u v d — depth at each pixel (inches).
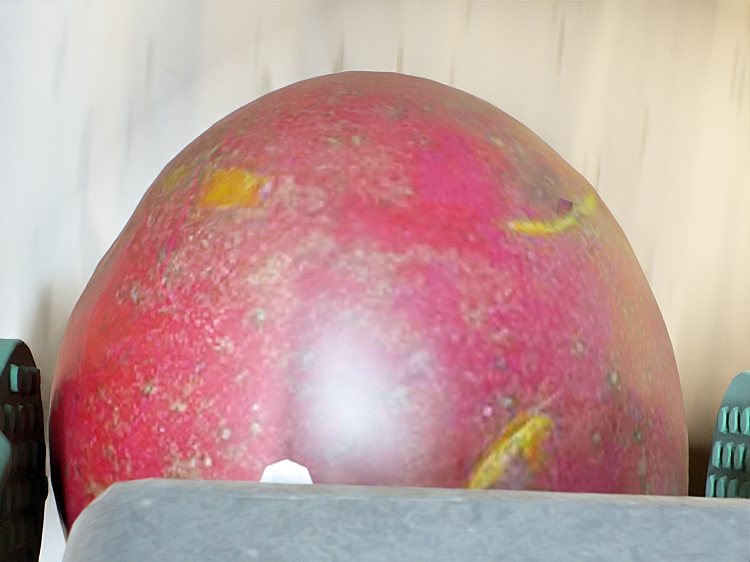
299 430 5.36
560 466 5.69
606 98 7.96
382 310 5.38
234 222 5.48
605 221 6.23
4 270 7.59
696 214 8.18
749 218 8.24
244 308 5.38
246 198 5.52
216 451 5.42
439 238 5.50
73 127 7.51
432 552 2.34
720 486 6.39
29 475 6.08
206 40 7.54
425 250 5.47
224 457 5.41
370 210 5.47
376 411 5.37
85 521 2.38
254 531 2.35
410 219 5.49
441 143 5.72
